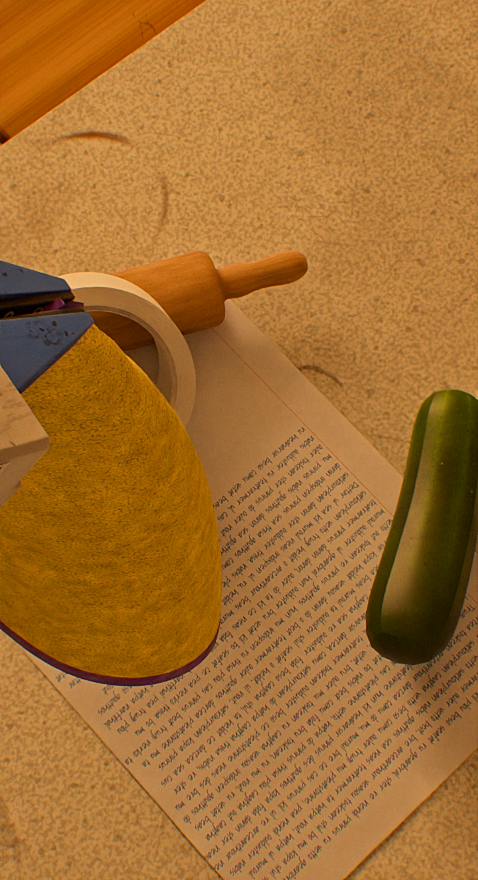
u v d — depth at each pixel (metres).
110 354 0.356
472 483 0.754
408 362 0.815
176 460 0.420
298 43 0.874
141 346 0.793
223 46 0.871
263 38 0.874
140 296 0.723
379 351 0.817
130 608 0.478
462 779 0.748
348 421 0.802
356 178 0.849
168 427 0.407
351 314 0.823
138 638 0.499
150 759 0.743
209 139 0.852
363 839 0.735
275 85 0.865
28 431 0.255
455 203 0.846
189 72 0.865
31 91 1.184
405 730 0.753
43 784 0.738
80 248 0.828
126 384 0.369
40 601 0.479
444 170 0.853
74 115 0.853
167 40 0.871
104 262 0.826
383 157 0.853
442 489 0.748
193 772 0.742
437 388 0.811
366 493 0.790
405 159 0.854
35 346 0.303
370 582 0.775
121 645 0.500
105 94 0.858
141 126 0.853
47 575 0.459
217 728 0.749
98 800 0.737
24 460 0.255
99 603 0.472
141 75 0.863
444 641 0.721
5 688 0.752
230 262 0.829
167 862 0.729
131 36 1.204
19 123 1.175
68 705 0.750
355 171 0.850
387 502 0.789
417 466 0.759
